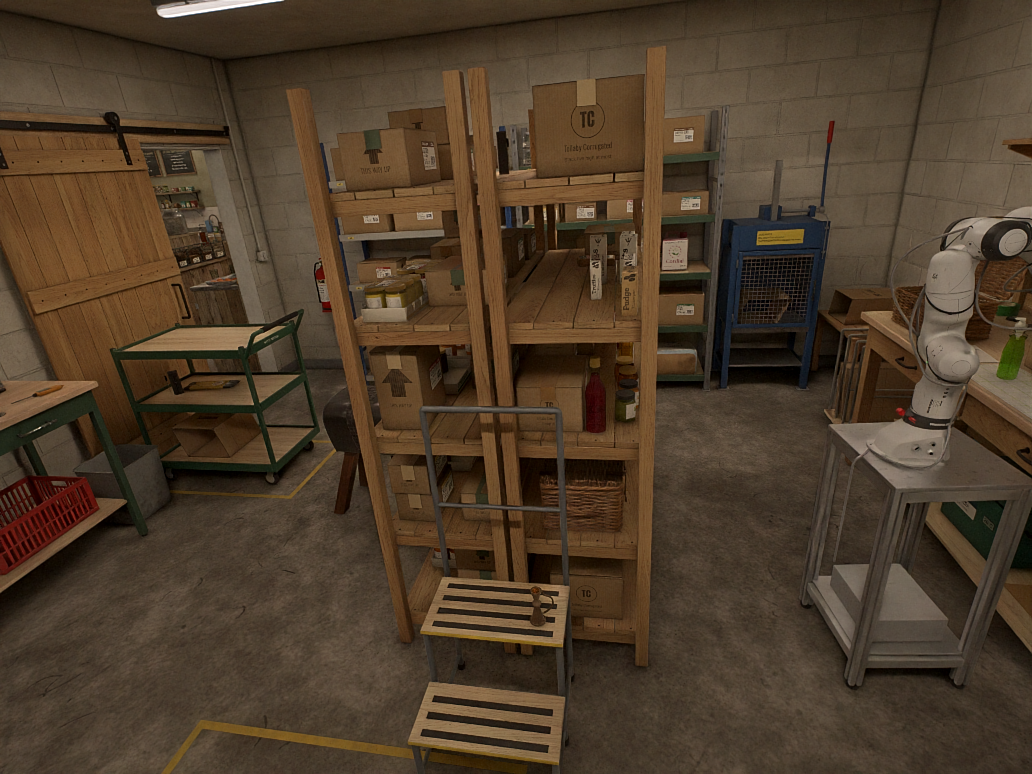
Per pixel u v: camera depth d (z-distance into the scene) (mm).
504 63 4082
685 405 4051
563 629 1652
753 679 1953
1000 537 1643
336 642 2247
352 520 3025
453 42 4087
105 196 3357
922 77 3668
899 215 4008
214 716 1976
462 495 2027
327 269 1628
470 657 2130
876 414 3485
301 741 1864
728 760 1704
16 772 1838
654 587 2397
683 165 4136
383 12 3445
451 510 2139
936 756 1670
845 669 1905
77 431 3251
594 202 3906
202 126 4178
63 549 2975
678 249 3959
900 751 1691
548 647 2146
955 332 1593
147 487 3186
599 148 1460
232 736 1900
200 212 10610
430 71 4193
